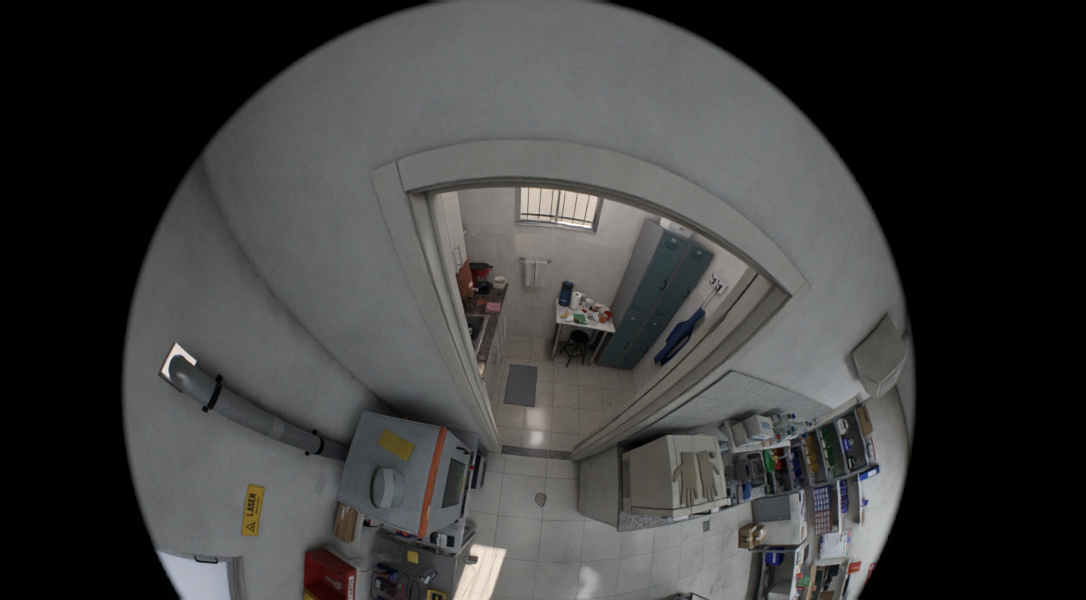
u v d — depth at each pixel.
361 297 0.348
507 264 1.829
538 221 1.425
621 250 1.473
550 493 1.783
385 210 0.181
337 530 0.526
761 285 0.206
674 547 1.362
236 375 0.200
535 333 2.739
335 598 0.305
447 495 0.986
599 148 0.107
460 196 1.180
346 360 0.623
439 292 0.349
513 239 1.567
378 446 0.655
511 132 0.106
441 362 0.577
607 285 1.870
